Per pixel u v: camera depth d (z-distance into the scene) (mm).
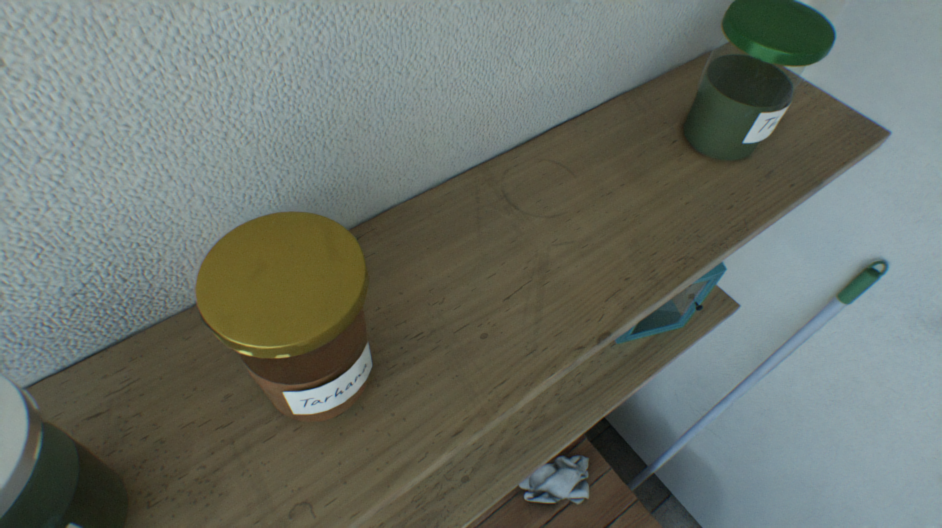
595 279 478
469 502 709
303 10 331
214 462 374
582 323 453
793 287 1182
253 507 360
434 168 514
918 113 857
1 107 272
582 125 593
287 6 323
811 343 1212
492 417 403
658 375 1728
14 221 313
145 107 313
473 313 452
